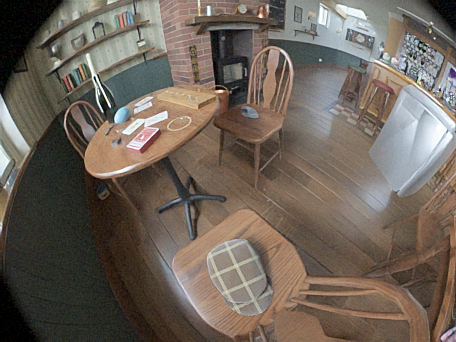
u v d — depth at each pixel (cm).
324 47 350.7
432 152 62.4
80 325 19.5
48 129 52.3
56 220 43.1
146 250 90.1
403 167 97.2
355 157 140.8
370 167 133.2
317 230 99.0
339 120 183.4
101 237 85.6
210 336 61.0
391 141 105.9
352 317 61.2
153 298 71.7
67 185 70.1
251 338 30.2
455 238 16.8
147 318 62.8
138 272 80.4
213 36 150.1
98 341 20.9
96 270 57.4
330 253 89.0
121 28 62.9
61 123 80.3
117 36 74.0
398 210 102.8
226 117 97.8
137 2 55.4
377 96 160.5
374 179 124.0
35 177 32.5
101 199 112.9
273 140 151.8
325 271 82.4
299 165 132.6
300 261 48.2
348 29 310.2
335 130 167.5
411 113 73.2
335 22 284.3
